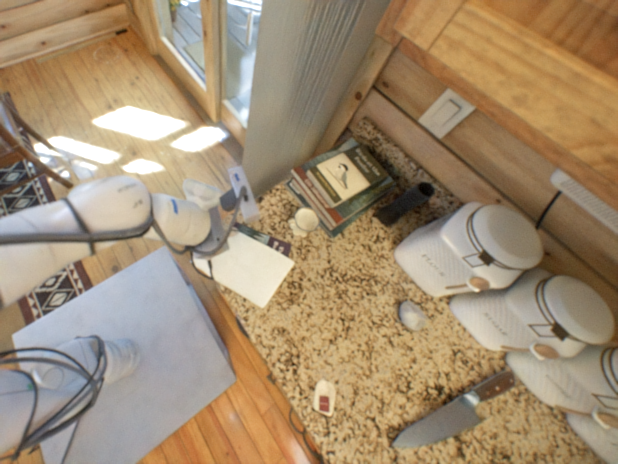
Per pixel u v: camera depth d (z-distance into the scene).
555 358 0.479
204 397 0.683
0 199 1.687
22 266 0.221
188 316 0.765
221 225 0.506
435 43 0.301
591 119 0.232
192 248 0.456
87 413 0.657
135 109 2.081
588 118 0.234
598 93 0.222
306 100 0.800
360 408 0.565
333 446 0.535
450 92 0.587
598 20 0.209
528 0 0.235
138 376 0.696
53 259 0.243
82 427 0.645
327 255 0.709
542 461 0.542
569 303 0.470
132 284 0.795
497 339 0.582
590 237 0.518
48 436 0.332
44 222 0.244
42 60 2.248
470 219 0.535
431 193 0.619
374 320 0.643
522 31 0.245
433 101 0.633
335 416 0.557
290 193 0.785
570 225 0.536
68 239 0.241
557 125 0.252
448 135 0.649
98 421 0.651
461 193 0.687
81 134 1.950
